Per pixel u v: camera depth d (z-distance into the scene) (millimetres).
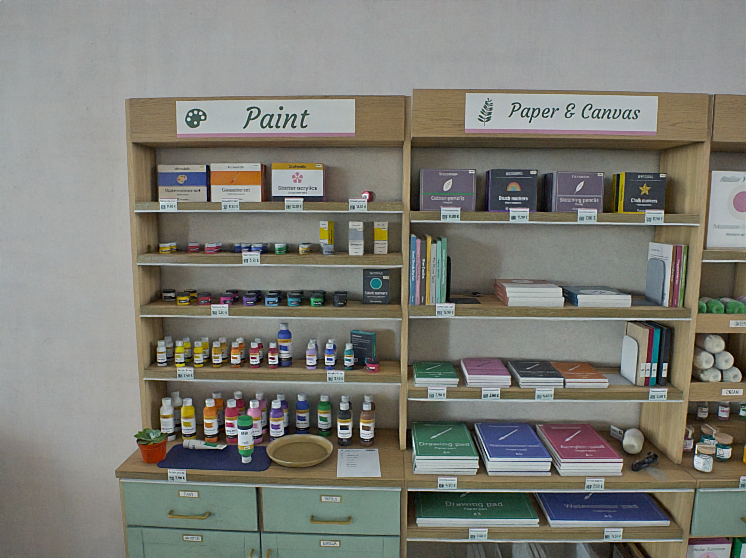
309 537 1770
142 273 1926
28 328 2143
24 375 2172
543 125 1669
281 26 1951
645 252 2013
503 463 1749
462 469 1763
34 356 2159
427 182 1809
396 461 1859
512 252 2030
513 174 1791
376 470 1792
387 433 2095
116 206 2063
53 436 2206
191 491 1764
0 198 2073
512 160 1983
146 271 1959
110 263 2095
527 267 2036
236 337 2111
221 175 1907
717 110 1645
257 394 2063
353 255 1897
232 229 2052
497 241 2026
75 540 2271
